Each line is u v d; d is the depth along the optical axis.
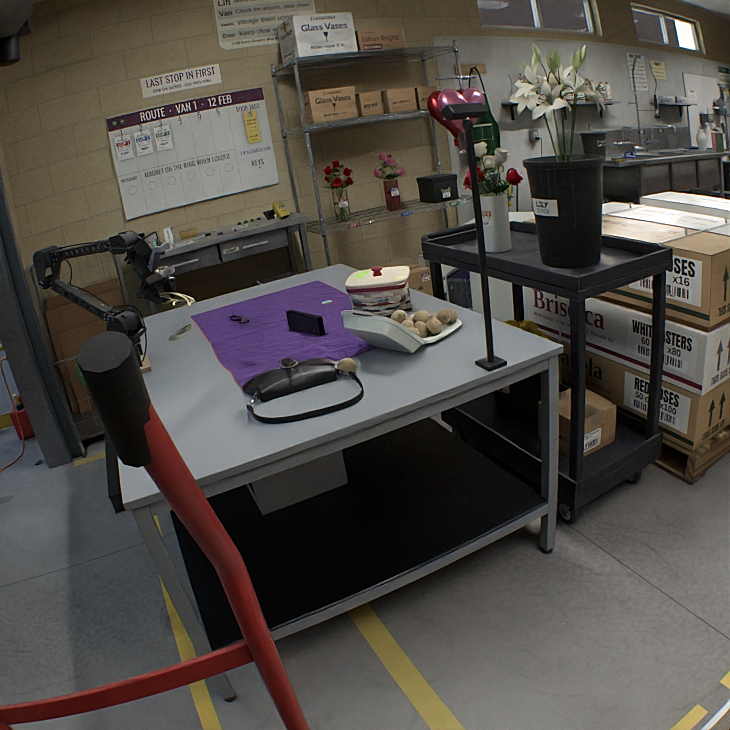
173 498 0.389
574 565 1.678
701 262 1.630
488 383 1.423
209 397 1.544
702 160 4.614
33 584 1.929
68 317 3.290
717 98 5.423
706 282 1.634
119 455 0.349
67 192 3.170
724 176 5.295
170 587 1.215
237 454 1.231
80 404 3.285
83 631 1.684
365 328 1.530
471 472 1.879
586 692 1.226
